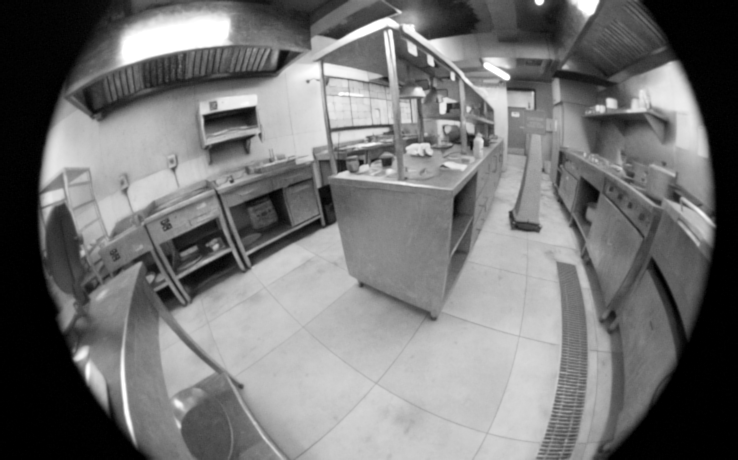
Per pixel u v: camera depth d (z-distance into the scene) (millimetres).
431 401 616
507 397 522
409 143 3361
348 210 1100
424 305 1015
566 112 2078
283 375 762
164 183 1301
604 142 1587
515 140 6693
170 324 400
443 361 810
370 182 920
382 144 3030
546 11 1035
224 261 1813
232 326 1035
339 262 1738
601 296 769
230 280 1515
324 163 3081
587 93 1657
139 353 142
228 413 373
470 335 923
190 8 499
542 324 825
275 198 2106
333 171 1087
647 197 375
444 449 375
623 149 1082
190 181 1558
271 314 1180
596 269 846
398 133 759
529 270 1284
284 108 2322
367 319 1142
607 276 668
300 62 2285
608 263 695
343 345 969
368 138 3771
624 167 787
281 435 436
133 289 231
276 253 1940
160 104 1040
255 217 1914
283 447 377
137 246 769
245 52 1420
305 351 924
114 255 558
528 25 1565
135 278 269
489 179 1810
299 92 2431
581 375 410
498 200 2677
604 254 776
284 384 711
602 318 600
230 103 1435
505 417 430
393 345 950
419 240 872
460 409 545
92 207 516
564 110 2090
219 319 1072
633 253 438
